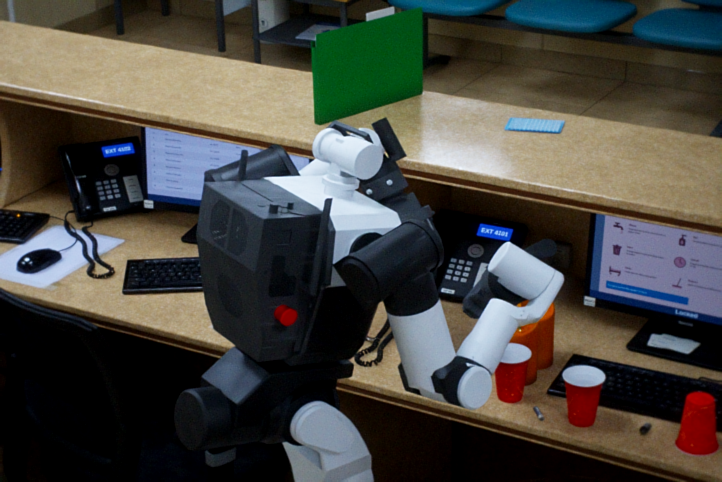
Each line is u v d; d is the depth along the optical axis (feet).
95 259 12.812
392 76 12.255
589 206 10.702
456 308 11.939
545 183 10.827
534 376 10.886
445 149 11.441
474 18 23.513
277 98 12.510
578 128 11.762
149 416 12.418
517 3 22.857
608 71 24.043
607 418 10.472
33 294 12.314
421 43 12.336
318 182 9.399
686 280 11.070
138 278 12.370
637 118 22.545
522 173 10.998
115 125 14.127
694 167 11.024
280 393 9.256
